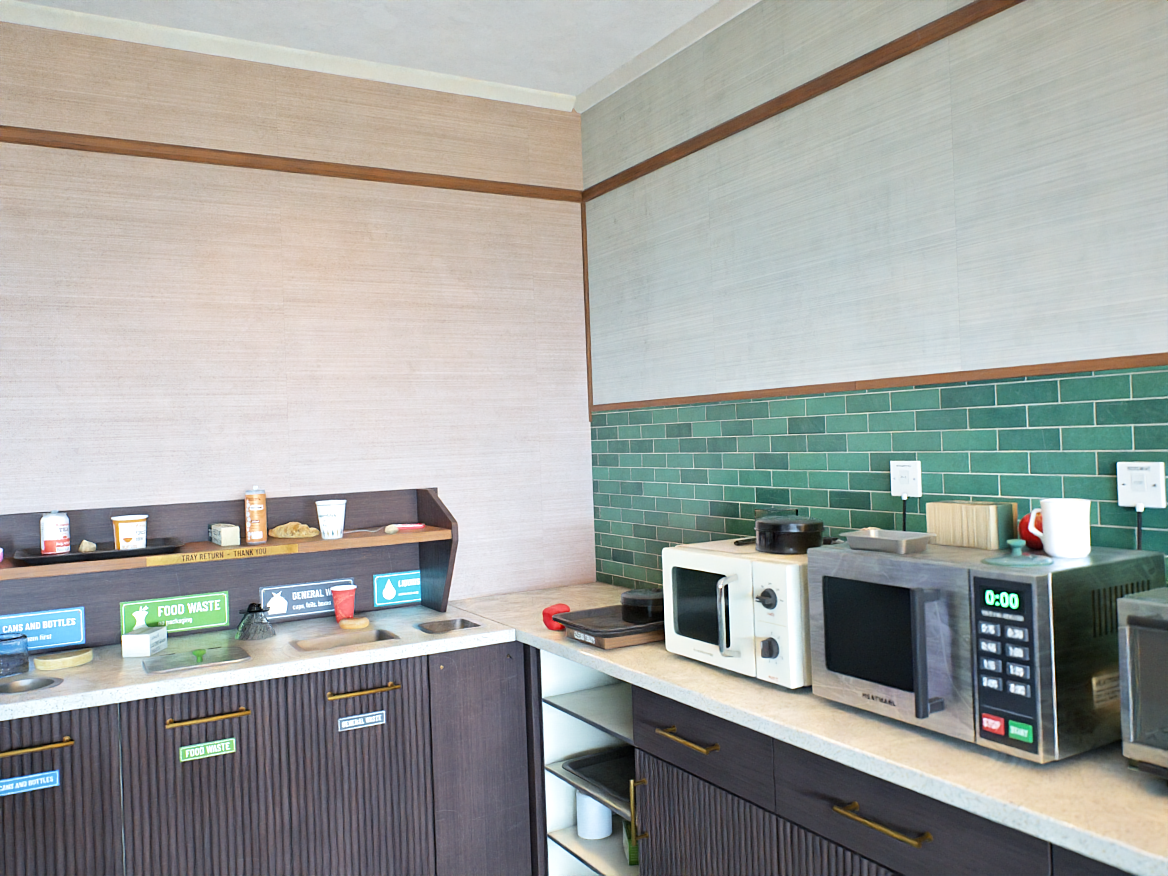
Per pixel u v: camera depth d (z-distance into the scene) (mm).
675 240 3142
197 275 2944
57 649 2713
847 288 2491
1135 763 1424
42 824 2215
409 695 2669
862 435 2448
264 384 3037
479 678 2775
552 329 3568
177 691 2335
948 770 1528
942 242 2229
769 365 2762
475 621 2923
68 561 2492
